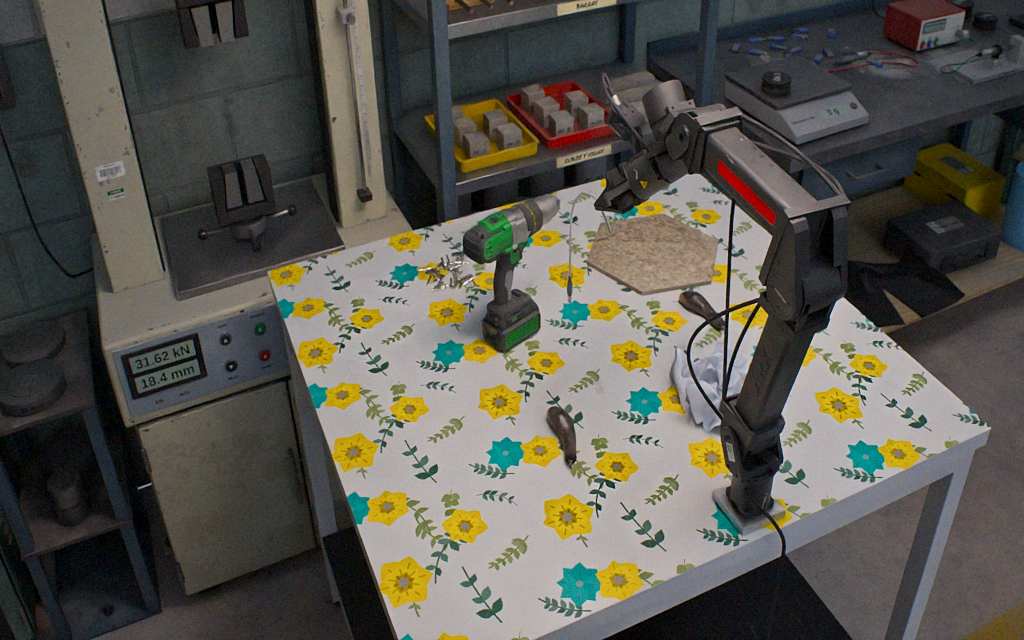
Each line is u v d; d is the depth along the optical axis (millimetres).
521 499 1407
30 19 2019
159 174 2314
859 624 2280
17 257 2247
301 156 2465
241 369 2090
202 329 2001
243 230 2171
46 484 2289
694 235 1948
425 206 2700
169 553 2515
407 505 1404
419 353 1685
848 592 2355
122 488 2275
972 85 2597
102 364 2482
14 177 2159
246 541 2331
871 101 2520
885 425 1505
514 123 2387
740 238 1952
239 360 2077
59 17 1759
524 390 1599
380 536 1359
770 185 1131
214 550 2299
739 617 2024
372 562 1322
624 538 1343
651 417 1538
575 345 1690
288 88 2360
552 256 1918
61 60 1797
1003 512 2537
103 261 2178
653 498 1401
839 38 2884
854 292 2988
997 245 3102
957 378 2981
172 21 2160
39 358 2106
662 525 1360
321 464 2133
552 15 2098
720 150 1194
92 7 1778
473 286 1843
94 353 2310
